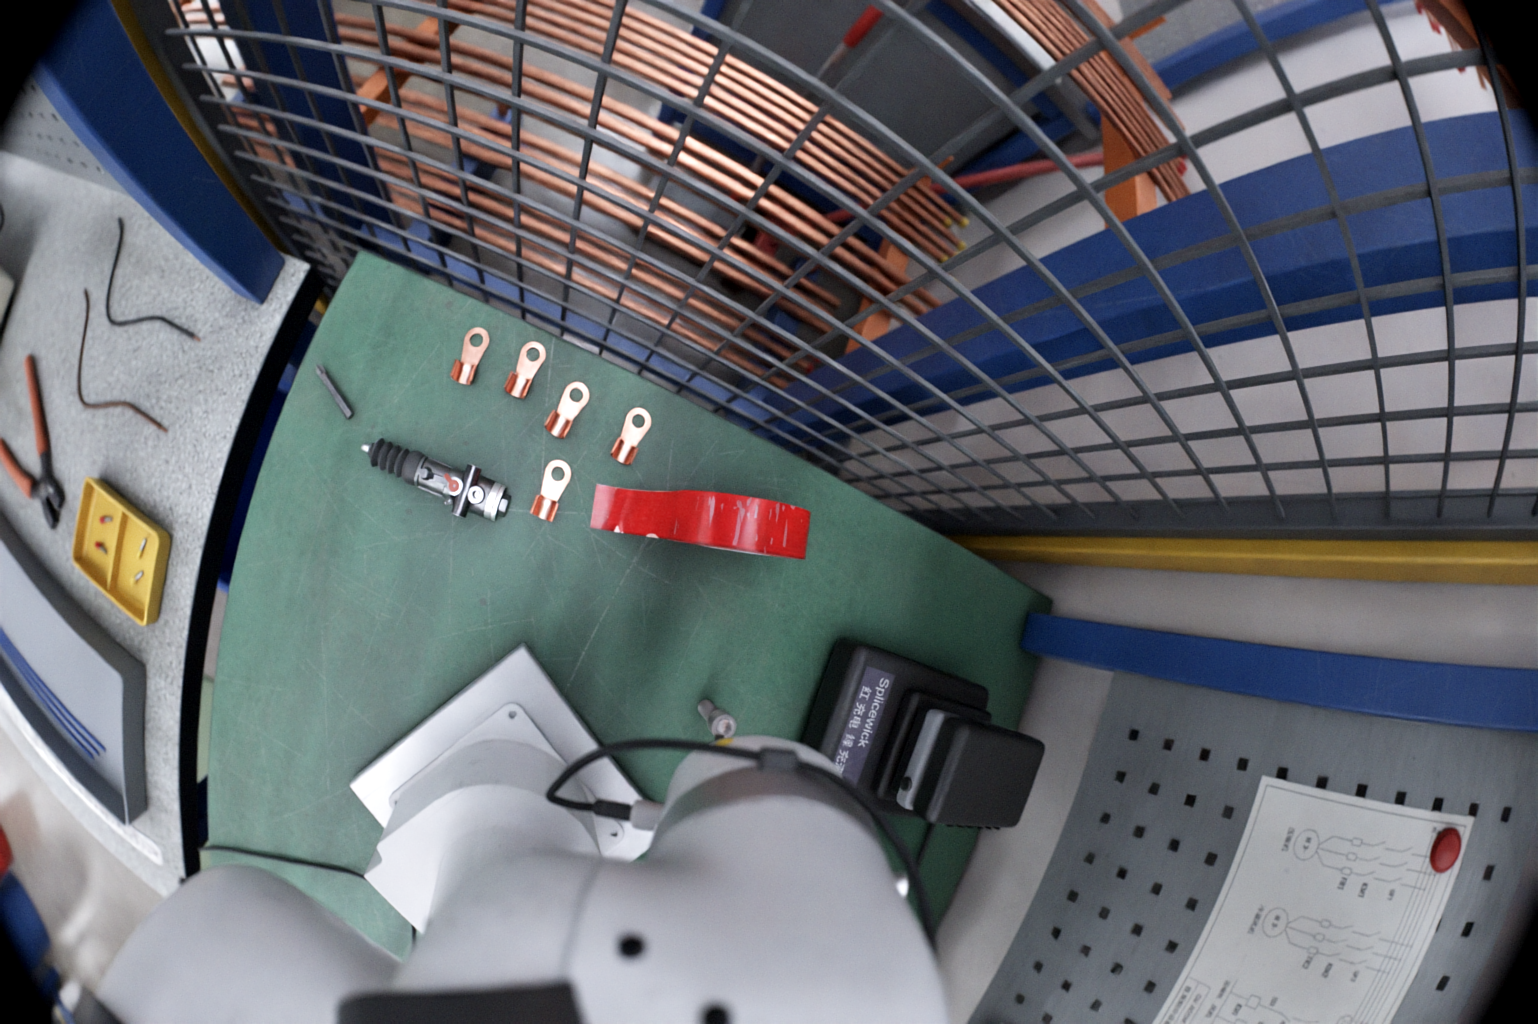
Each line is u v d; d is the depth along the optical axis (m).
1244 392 0.405
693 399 1.228
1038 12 0.277
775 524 0.312
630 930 0.081
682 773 0.186
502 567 0.332
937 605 0.480
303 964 0.067
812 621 0.427
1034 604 0.540
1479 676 0.094
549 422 0.337
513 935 0.075
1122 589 0.496
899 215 0.765
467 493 0.296
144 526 0.200
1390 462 0.161
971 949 0.461
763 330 1.157
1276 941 0.176
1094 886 0.343
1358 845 0.153
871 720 0.397
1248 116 0.091
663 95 0.192
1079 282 0.359
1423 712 0.137
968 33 0.633
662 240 1.053
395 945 0.276
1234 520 0.325
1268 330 0.235
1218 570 0.379
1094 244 0.351
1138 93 0.368
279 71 0.240
